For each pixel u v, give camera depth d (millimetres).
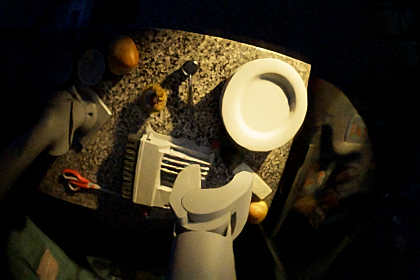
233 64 390
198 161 404
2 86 192
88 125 322
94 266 997
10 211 275
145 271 1148
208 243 132
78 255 898
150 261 1538
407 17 1626
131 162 361
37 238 444
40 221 539
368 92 1766
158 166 380
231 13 1175
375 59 1651
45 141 169
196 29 1160
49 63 261
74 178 360
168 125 398
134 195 385
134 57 291
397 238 351
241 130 389
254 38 1278
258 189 484
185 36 345
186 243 131
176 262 113
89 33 279
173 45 345
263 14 1227
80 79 283
